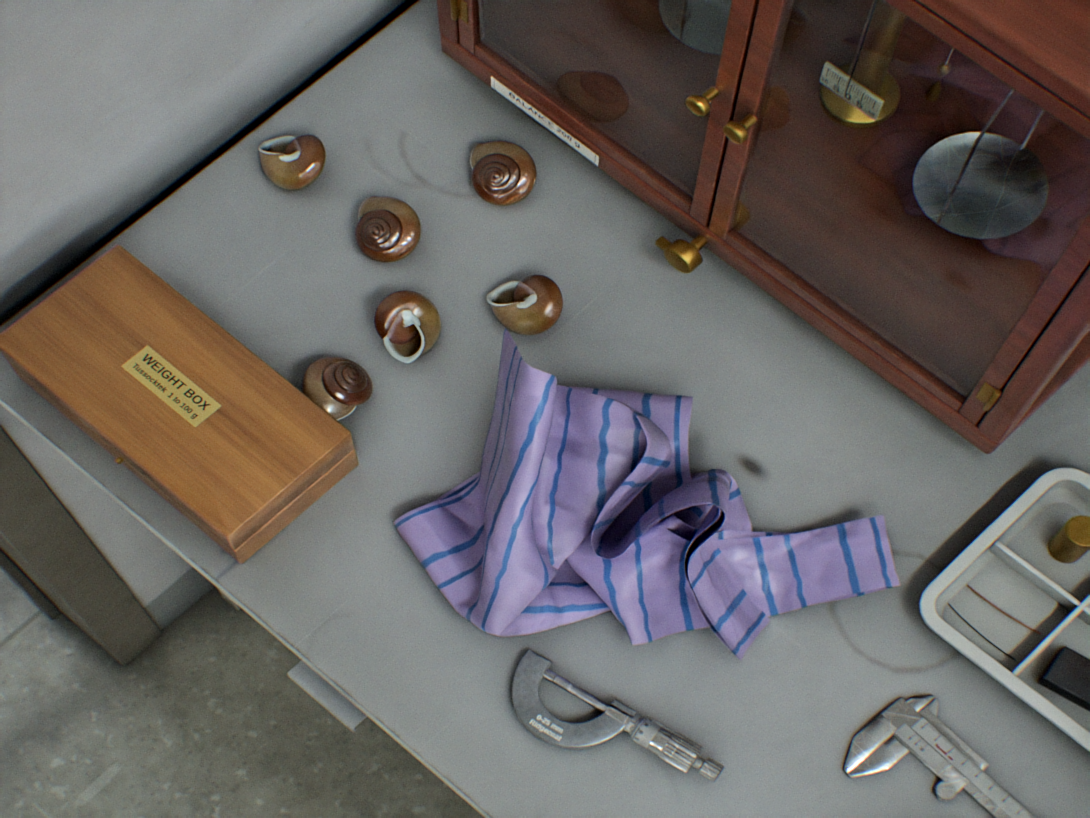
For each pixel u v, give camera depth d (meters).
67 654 1.957
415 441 1.196
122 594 1.788
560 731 1.118
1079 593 1.162
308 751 1.923
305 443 1.129
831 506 1.183
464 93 1.287
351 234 1.248
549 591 1.134
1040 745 1.131
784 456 1.195
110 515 1.633
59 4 1.043
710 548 1.142
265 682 1.948
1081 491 1.173
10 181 1.136
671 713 1.135
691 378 1.214
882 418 1.205
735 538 1.158
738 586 1.151
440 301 1.231
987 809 1.113
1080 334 0.984
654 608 1.135
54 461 1.470
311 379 1.184
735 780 1.121
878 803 1.118
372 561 1.167
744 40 0.986
